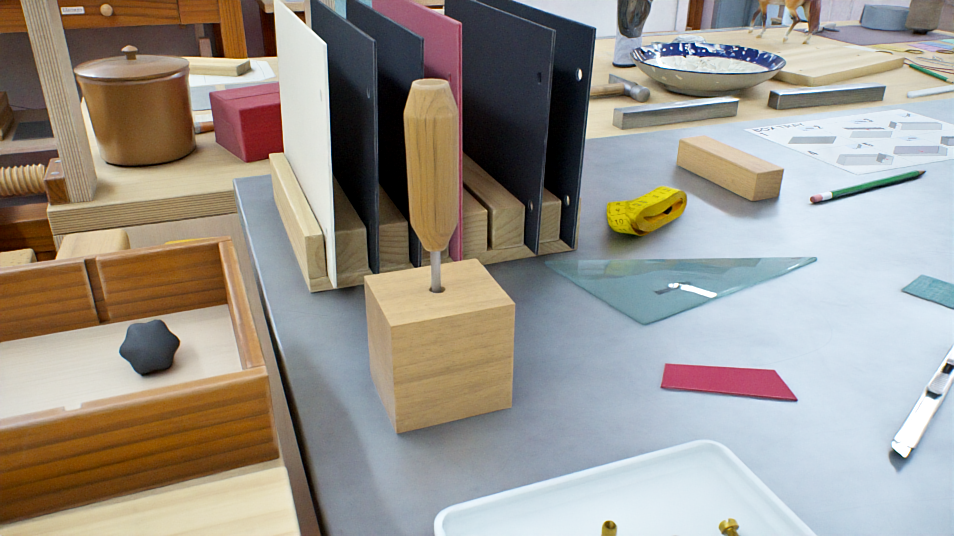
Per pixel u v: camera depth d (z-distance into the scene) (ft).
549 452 1.353
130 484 1.152
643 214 2.147
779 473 1.309
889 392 1.522
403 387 1.356
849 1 13.310
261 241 2.140
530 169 1.943
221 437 1.177
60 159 2.569
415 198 1.308
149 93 2.859
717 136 3.071
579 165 1.917
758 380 1.547
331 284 1.880
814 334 1.717
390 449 1.357
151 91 2.860
